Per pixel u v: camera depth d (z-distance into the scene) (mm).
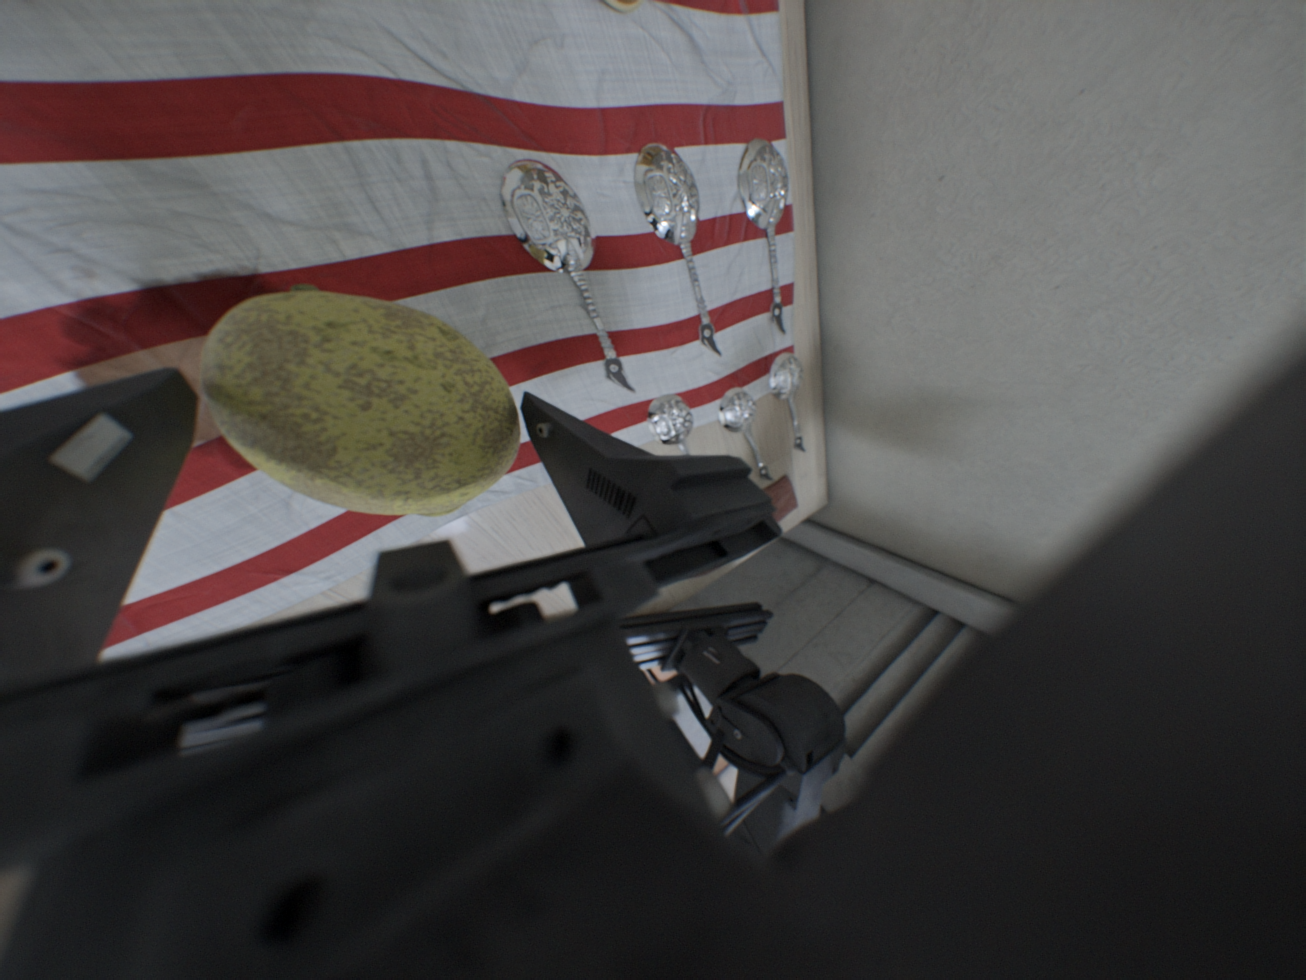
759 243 231
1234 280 146
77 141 98
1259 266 140
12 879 616
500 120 141
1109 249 165
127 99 99
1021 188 173
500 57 134
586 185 166
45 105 94
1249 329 151
